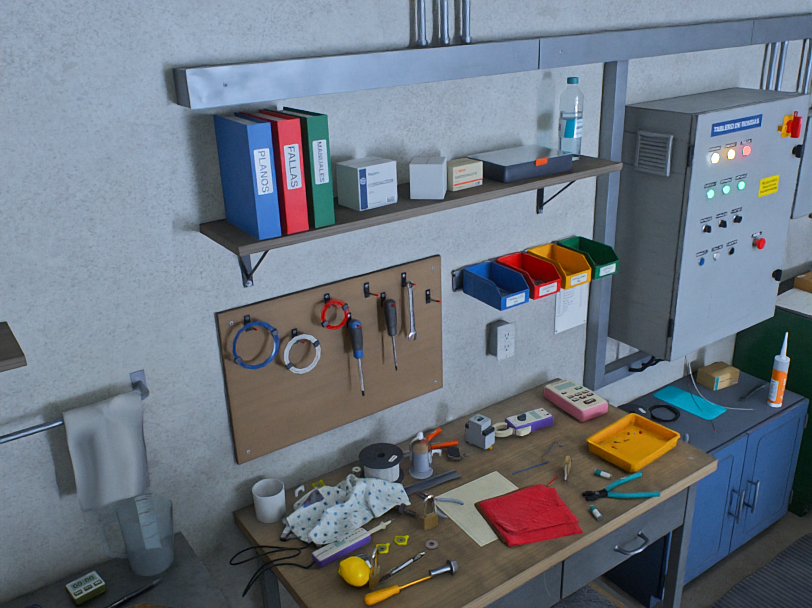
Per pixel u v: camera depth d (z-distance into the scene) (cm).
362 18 177.4
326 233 163.2
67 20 142.6
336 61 168.0
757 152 240.1
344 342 200.5
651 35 224.1
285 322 188.1
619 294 258.2
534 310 242.8
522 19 204.8
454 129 202.7
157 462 181.2
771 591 279.6
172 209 164.9
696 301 245.5
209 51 159.4
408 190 190.6
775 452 284.0
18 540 167.2
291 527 187.8
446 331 223.2
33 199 148.4
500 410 240.6
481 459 215.9
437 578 172.9
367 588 170.7
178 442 182.9
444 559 178.6
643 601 275.4
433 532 187.6
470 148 207.8
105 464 163.6
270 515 192.0
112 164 155.0
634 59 234.8
